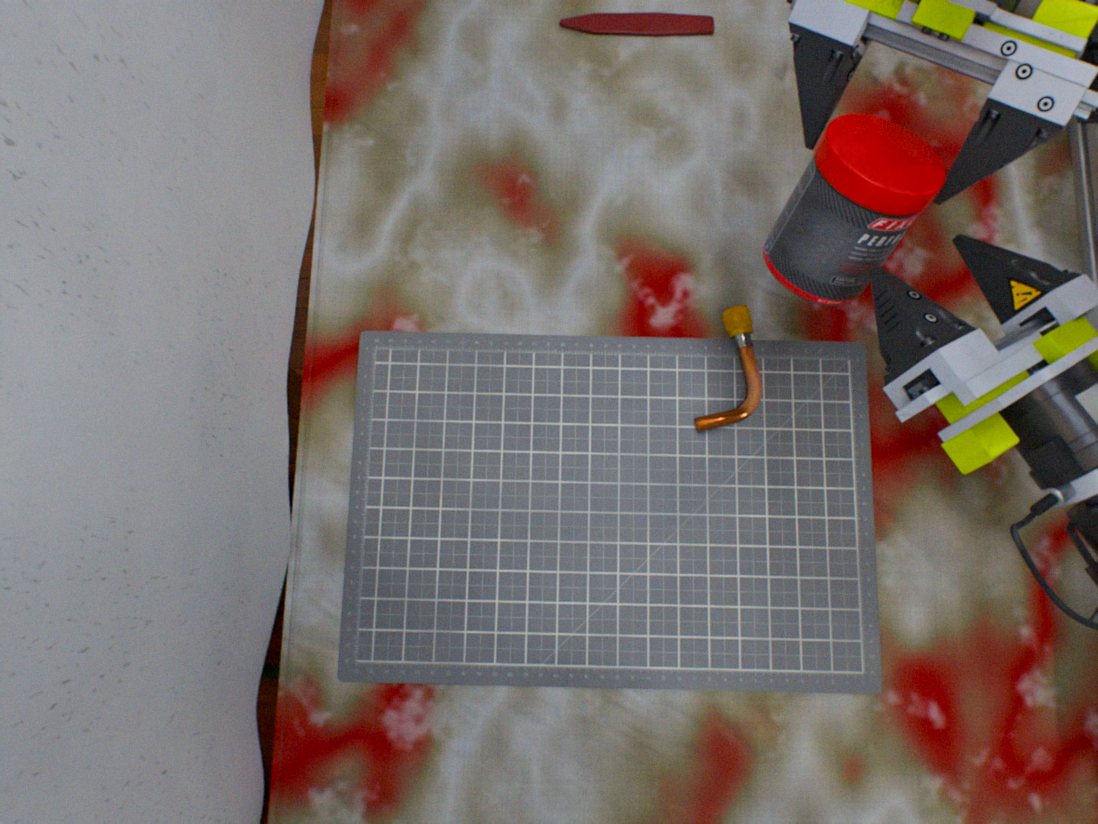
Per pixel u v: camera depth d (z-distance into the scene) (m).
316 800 0.683
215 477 0.569
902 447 0.739
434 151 0.789
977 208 0.782
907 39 0.493
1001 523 0.727
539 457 0.734
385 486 0.728
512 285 0.765
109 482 0.429
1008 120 0.467
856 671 0.702
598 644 0.705
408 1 0.819
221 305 0.595
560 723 0.695
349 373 0.749
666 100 0.800
